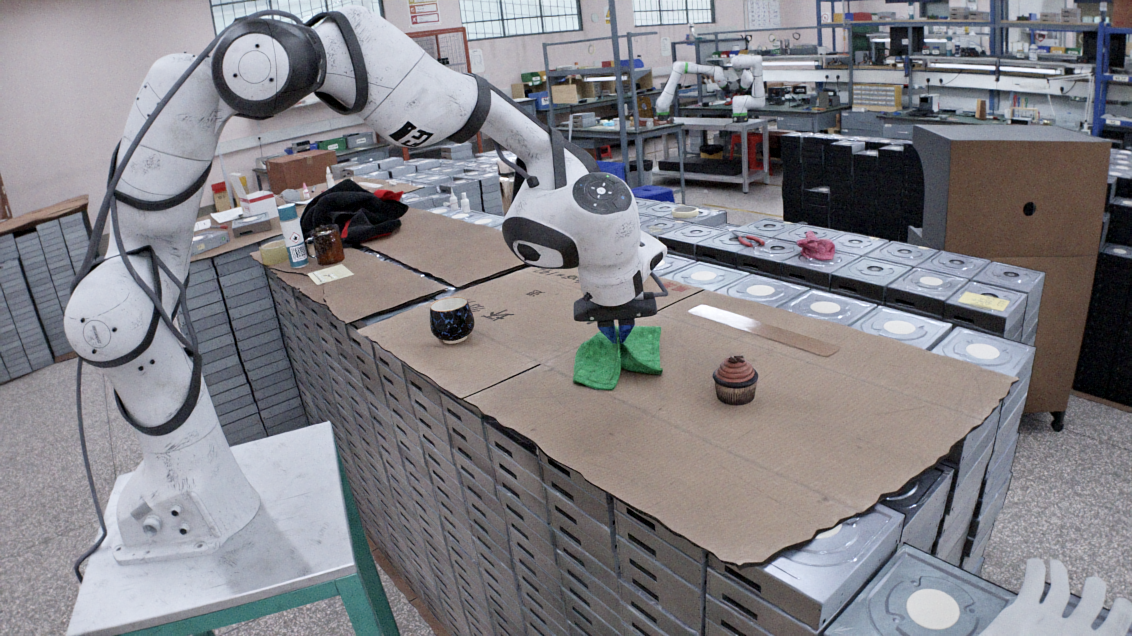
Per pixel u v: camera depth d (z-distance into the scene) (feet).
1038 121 14.436
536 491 3.174
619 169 17.934
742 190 20.809
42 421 10.533
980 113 15.878
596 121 21.239
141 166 2.102
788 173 13.384
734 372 2.927
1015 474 6.641
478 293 4.756
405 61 2.296
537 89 28.275
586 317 3.152
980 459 2.775
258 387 7.765
